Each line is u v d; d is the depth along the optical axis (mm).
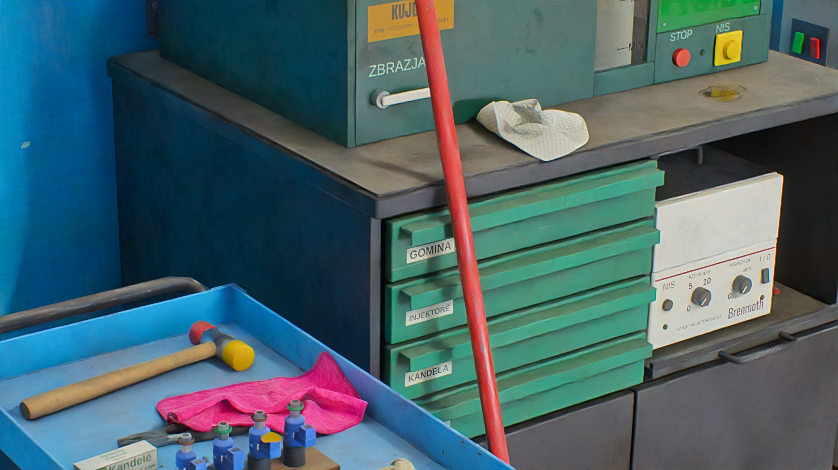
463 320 2257
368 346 2209
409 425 2055
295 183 2276
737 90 2534
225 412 2096
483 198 2228
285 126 2354
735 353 2609
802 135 2697
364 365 2226
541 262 2270
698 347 2545
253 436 1934
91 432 2075
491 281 2230
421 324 2219
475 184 2195
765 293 2641
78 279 2828
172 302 2303
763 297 2637
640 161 2366
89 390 2133
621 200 2353
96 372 2221
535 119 2364
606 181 2307
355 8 2216
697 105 2465
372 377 2103
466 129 2353
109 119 2773
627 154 2328
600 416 2457
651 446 2537
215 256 2498
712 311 2585
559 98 2453
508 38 2369
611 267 2381
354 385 2139
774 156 2753
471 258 2155
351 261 2201
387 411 2088
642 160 2370
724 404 2602
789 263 2773
